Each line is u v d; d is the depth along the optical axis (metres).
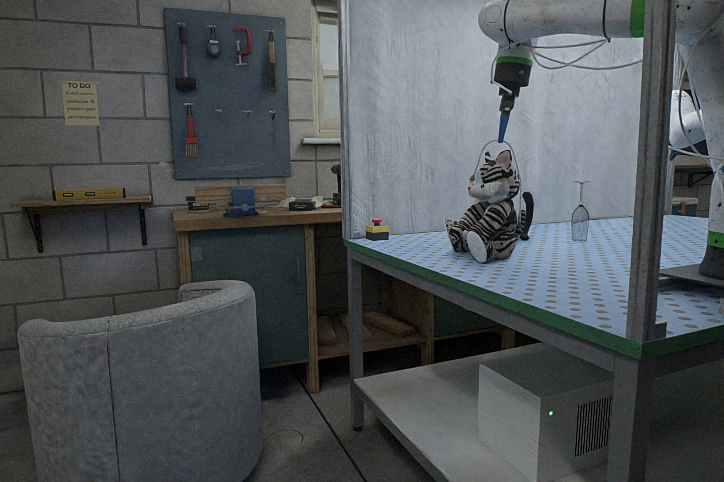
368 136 1.932
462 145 2.085
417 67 1.975
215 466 1.508
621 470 0.800
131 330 1.323
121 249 2.503
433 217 2.096
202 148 2.569
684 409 1.656
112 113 2.404
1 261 2.311
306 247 2.247
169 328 1.368
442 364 2.098
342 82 1.813
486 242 1.347
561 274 1.226
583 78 2.324
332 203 2.759
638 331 0.743
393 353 2.859
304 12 2.685
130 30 2.383
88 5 2.301
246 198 2.039
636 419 0.775
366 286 3.050
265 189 2.114
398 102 1.962
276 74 2.659
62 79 2.304
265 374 2.590
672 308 0.916
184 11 2.447
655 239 0.725
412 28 1.946
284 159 2.738
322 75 2.880
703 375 1.919
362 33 1.864
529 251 1.566
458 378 1.955
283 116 2.703
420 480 1.682
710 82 1.114
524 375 1.377
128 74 2.408
